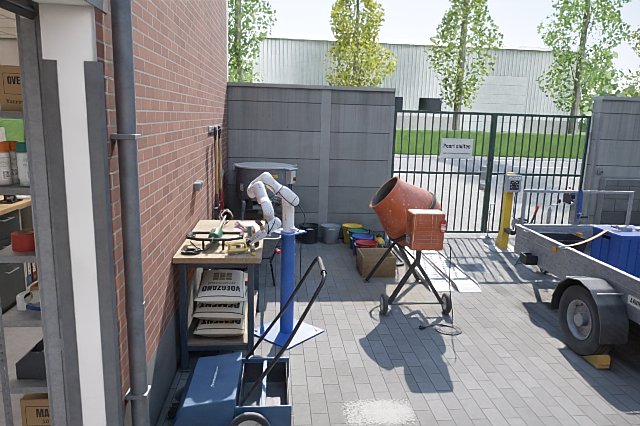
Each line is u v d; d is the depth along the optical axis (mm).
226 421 2683
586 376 3591
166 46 3042
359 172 7236
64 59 1859
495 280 5696
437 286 5338
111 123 2040
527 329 4375
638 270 4347
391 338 4111
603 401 3273
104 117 1947
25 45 1897
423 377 3506
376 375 3513
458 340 4113
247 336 3472
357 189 7283
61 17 1830
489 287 5450
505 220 6981
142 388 2272
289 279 4024
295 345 3924
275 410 2700
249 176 6261
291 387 3324
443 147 7436
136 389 2262
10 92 2190
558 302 4232
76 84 1881
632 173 7668
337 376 3483
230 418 2682
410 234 4293
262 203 3511
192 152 4039
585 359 3850
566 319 4089
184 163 3689
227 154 6988
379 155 7215
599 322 3660
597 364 3709
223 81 6350
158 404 2934
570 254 4365
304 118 7003
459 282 5476
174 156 3321
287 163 7105
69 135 1915
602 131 7483
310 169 7155
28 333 3994
